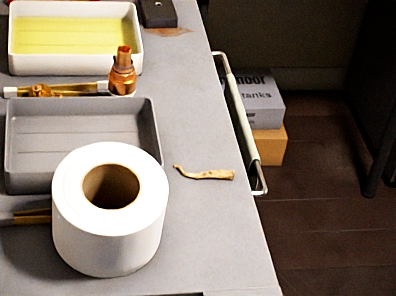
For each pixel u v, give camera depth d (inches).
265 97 100.55
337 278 90.21
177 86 55.15
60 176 40.58
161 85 55.02
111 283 41.62
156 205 40.24
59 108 50.27
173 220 45.54
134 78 50.44
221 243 44.64
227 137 51.66
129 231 39.02
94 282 41.54
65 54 53.23
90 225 38.89
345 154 106.81
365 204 99.93
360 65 109.95
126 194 43.26
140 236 39.78
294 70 113.94
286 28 109.23
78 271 41.96
